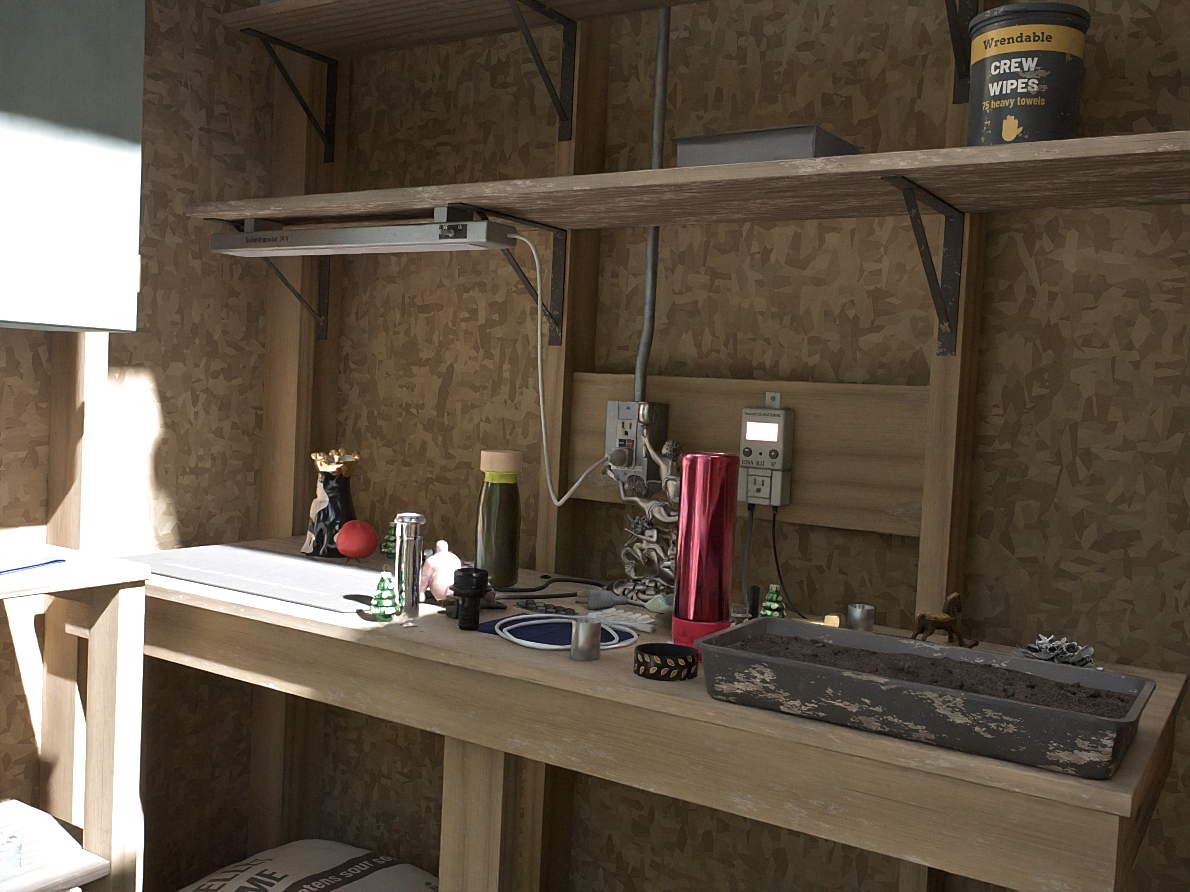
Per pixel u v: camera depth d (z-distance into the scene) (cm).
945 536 143.5
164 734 193.3
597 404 174.7
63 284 141.3
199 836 201.1
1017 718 92.4
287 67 202.1
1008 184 122.0
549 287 176.4
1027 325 146.3
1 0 132.4
